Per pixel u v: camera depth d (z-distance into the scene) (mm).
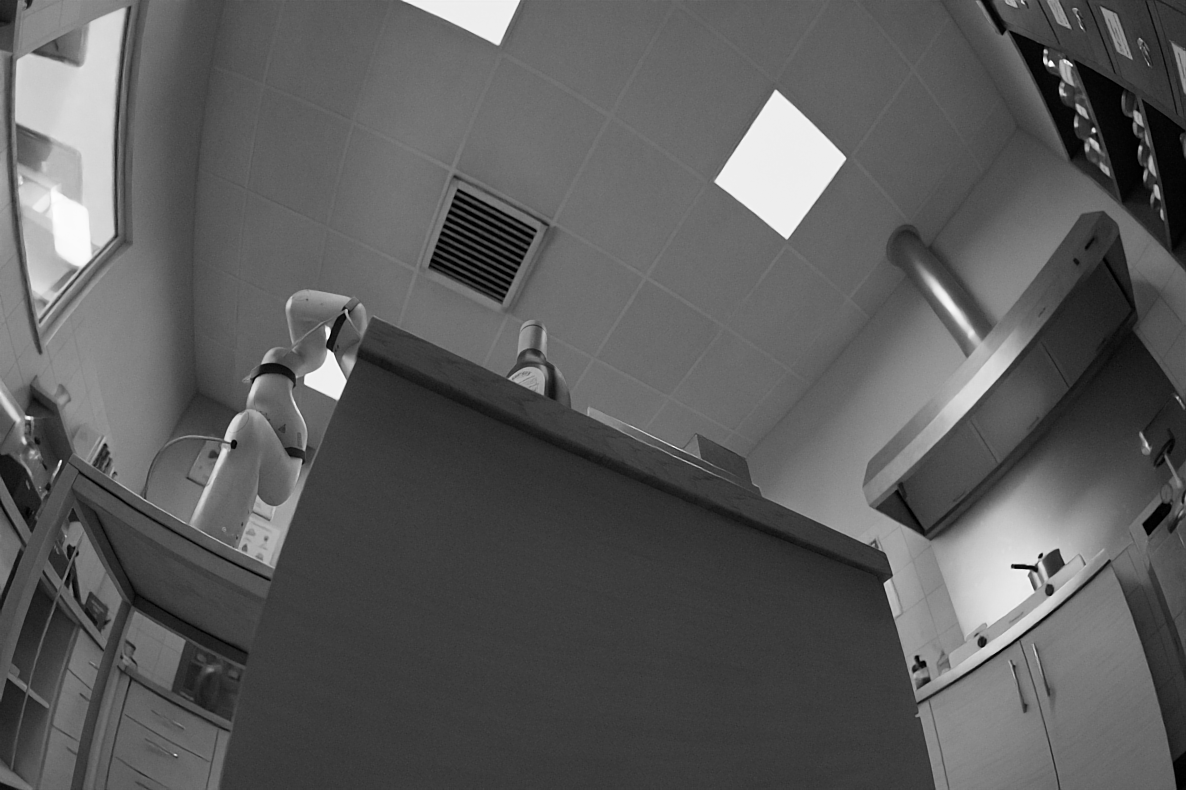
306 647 235
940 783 1123
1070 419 1504
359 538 295
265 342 2963
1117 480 1208
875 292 2804
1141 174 822
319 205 2406
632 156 2340
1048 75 972
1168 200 623
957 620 1792
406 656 267
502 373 3192
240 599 552
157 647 2073
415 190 2408
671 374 3217
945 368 2284
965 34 1709
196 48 1572
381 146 2240
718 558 471
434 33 1910
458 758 245
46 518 329
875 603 586
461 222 2525
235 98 1939
